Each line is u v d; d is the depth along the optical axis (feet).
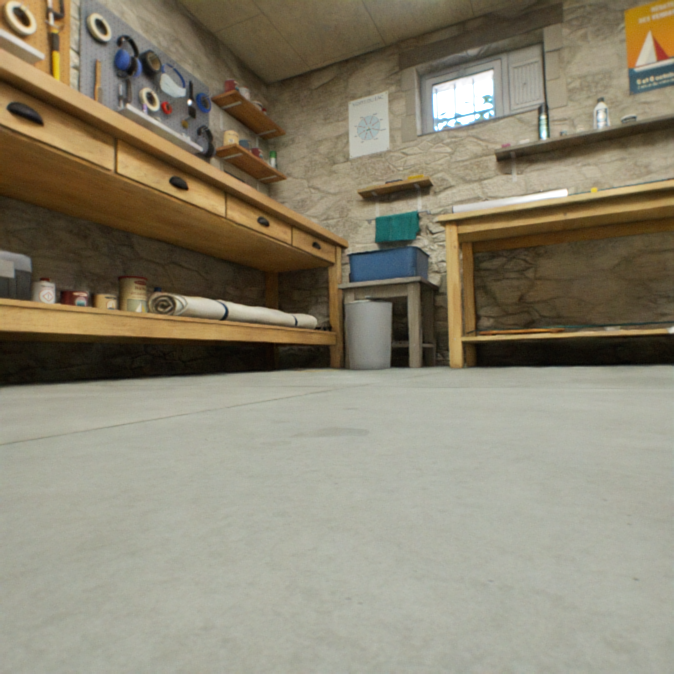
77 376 6.872
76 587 0.433
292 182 11.584
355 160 10.864
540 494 0.688
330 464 0.914
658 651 0.322
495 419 1.501
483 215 7.657
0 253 4.671
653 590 0.405
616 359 8.444
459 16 9.776
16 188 5.532
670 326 8.117
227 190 6.960
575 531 0.543
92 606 0.399
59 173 5.125
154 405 2.259
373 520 0.594
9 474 0.891
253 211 7.631
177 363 8.718
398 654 0.325
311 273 11.242
